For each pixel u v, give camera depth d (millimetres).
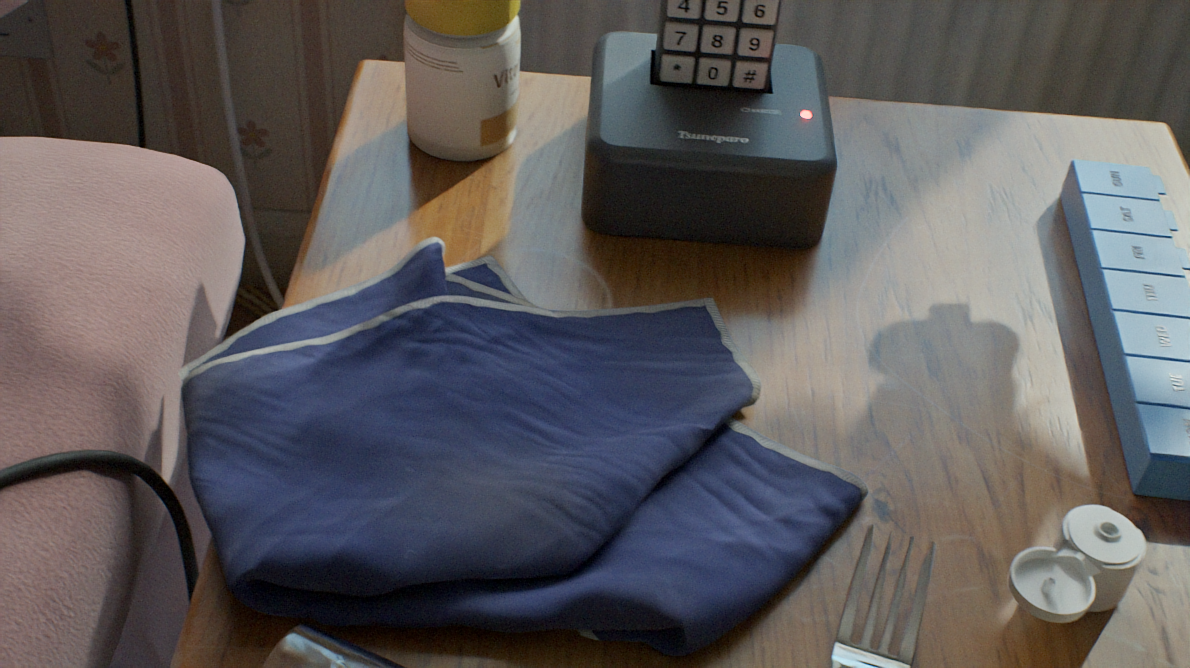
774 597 499
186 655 465
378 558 471
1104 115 1305
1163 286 607
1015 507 538
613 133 622
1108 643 494
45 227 594
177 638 693
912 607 488
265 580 474
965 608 501
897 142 713
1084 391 588
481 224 641
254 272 1520
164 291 599
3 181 618
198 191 652
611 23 1267
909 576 510
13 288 563
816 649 484
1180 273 615
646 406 558
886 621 487
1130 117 1308
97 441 531
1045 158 712
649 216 633
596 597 470
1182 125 1309
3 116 1418
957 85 1289
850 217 664
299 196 1471
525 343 572
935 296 626
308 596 478
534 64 1297
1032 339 610
